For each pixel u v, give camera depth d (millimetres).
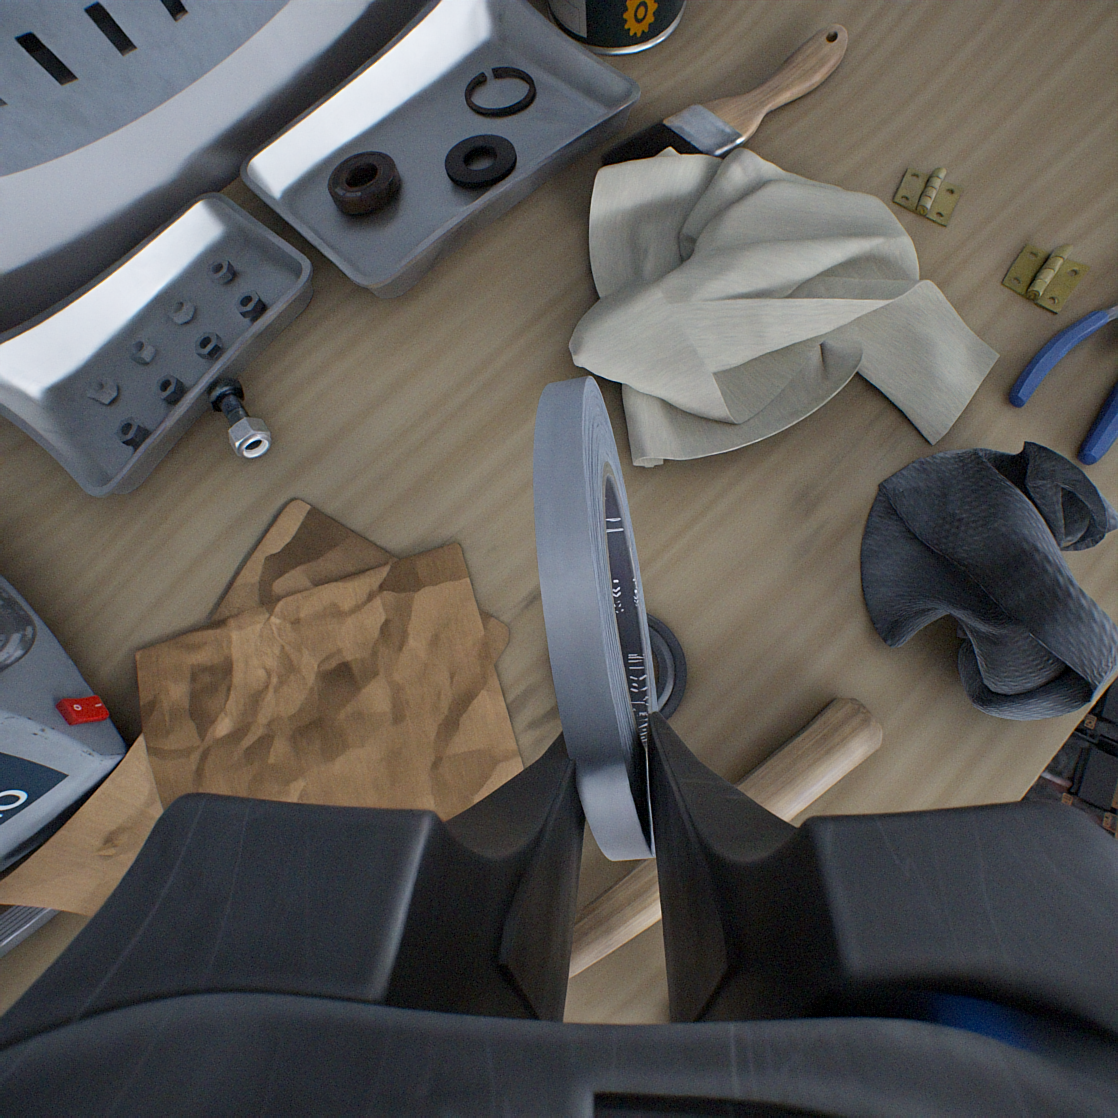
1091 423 353
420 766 328
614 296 363
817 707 327
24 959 319
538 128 417
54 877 307
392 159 397
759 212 366
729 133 391
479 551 354
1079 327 352
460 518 358
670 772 103
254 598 352
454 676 336
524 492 360
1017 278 375
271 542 358
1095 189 386
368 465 368
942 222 386
